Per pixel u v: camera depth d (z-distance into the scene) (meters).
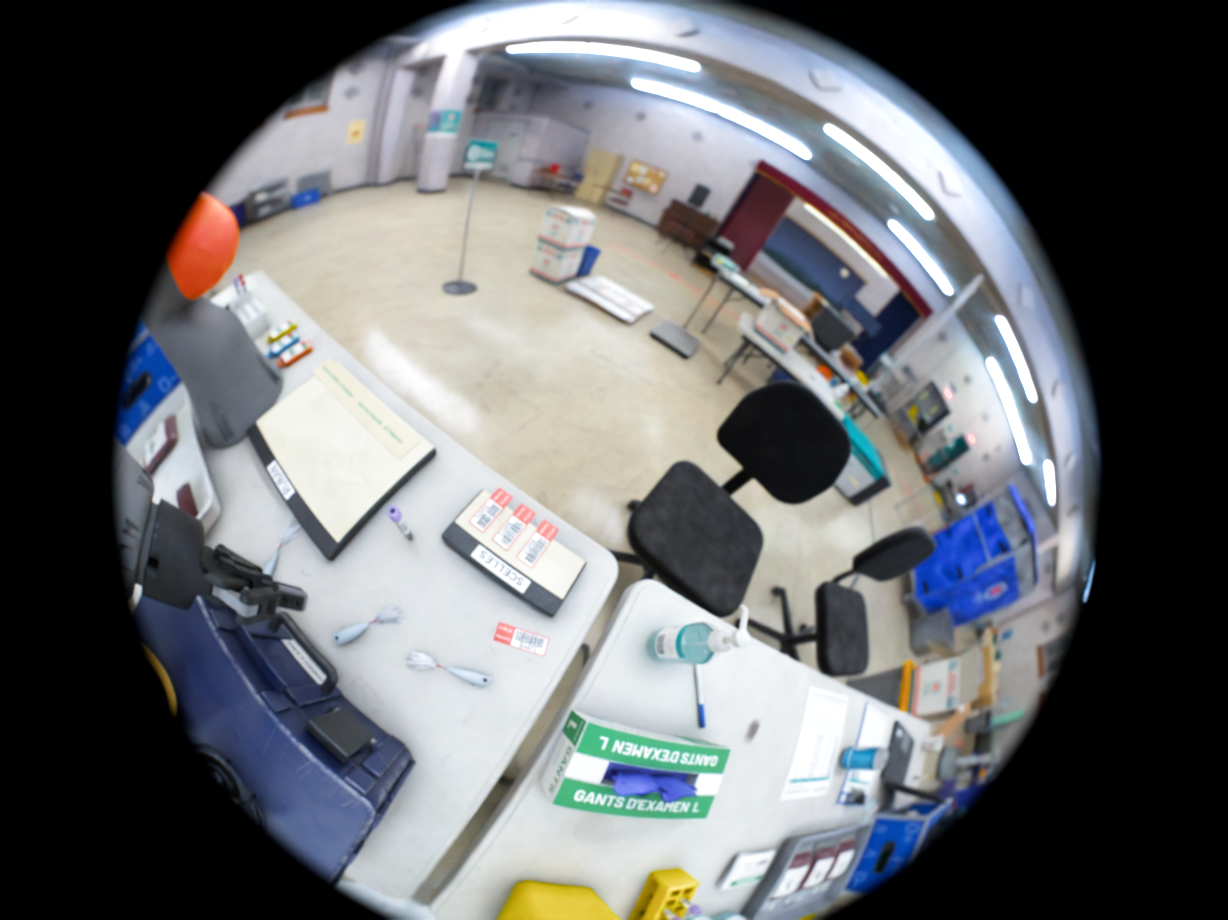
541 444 1.455
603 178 5.883
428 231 2.441
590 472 1.476
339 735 0.133
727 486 1.098
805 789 0.317
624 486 1.508
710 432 2.029
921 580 1.919
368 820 0.078
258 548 0.247
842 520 2.233
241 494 0.258
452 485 0.442
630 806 0.220
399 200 3.019
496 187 4.985
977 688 0.418
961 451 5.770
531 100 4.278
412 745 0.229
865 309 4.091
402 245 2.103
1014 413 3.059
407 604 0.329
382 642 0.287
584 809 0.206
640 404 1.895
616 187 6.285
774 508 1.886
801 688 0.459
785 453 0.835
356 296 1.519
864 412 5.064
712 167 4.861
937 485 6.953
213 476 0.230
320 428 0.364
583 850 0.201
